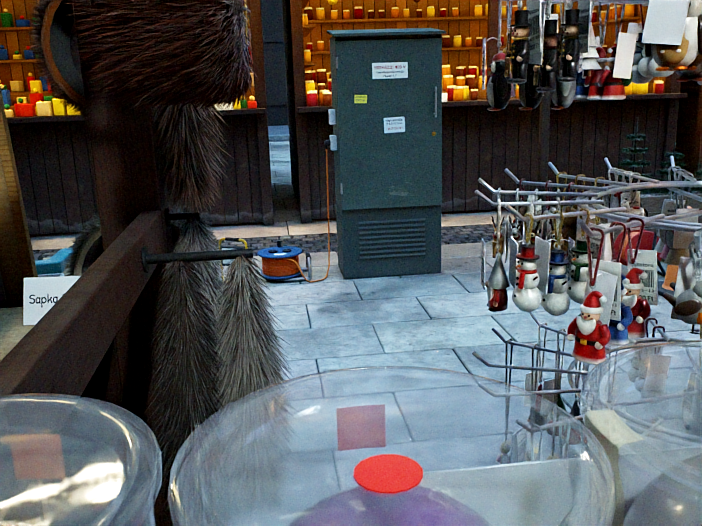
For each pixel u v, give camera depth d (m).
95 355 0.477
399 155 4.026
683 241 0.625
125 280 0.587
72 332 0.427
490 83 0.508
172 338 0.687
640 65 0.621
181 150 0.792
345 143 3.971
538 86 0.496
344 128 3.949
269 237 5.392
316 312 3.604
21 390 0.337
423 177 4.075
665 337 0.637
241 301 0.681
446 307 3.612
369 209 4.101
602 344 0.414
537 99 0.503
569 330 0.431
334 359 2.986
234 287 0.677
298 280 4.166
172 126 0.789
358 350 3.077
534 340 3.125
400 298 3.787
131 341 0.835
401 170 4.049
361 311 3.596
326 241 5.196
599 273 0.426
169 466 0.717
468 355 2.980
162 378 0.697
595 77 0.610
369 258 4.169
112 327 0.531
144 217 0.758
